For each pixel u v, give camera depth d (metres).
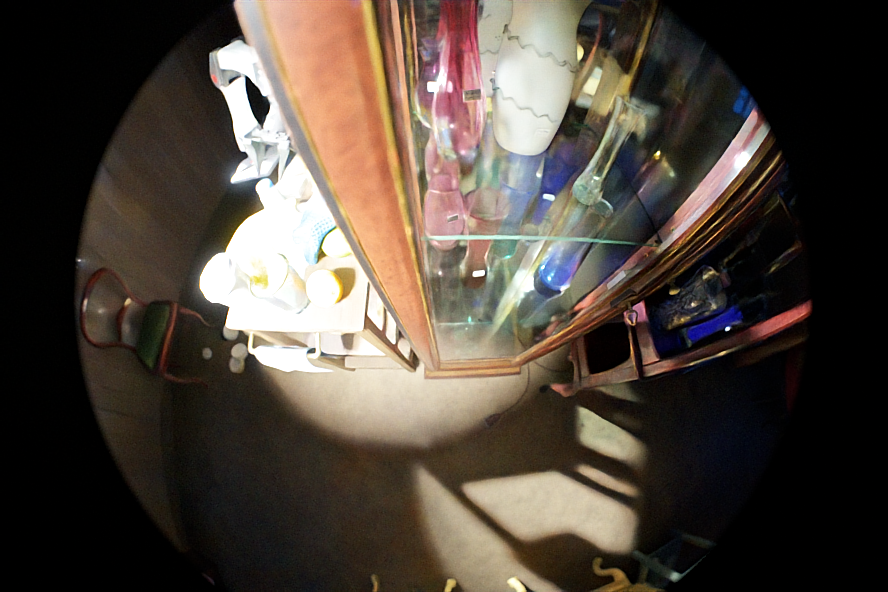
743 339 0.182
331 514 0.836
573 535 0.753
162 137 0.729
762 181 0.068
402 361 0.808
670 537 0.581
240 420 1.005
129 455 0.407
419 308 0.332
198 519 0.633
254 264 0.429
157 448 0.687
